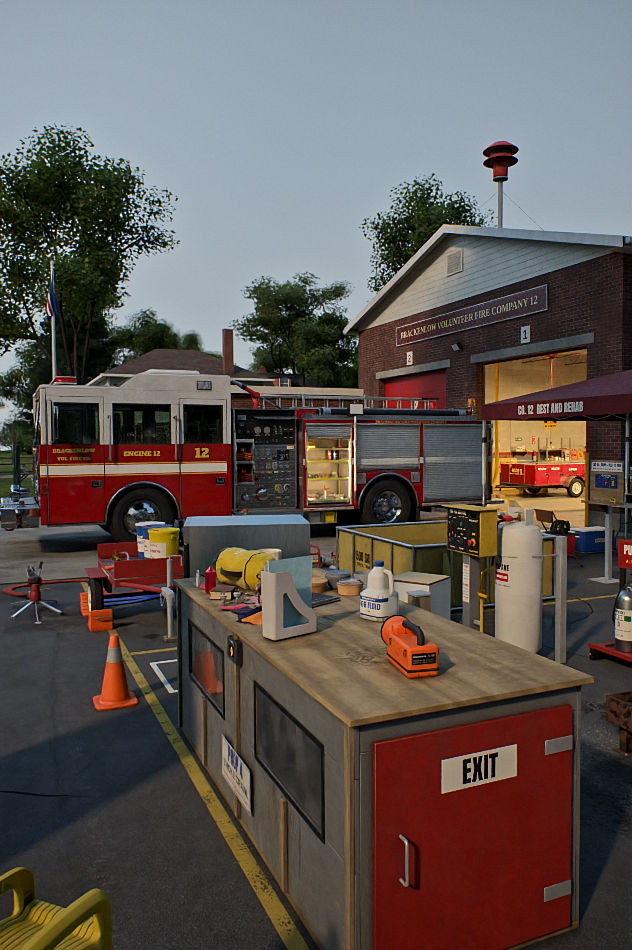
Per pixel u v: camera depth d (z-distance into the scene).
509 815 2.451
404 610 3.584
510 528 5.712
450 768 2.345
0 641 6.433
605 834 3.240
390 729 2.273
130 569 6.632
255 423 12.524
